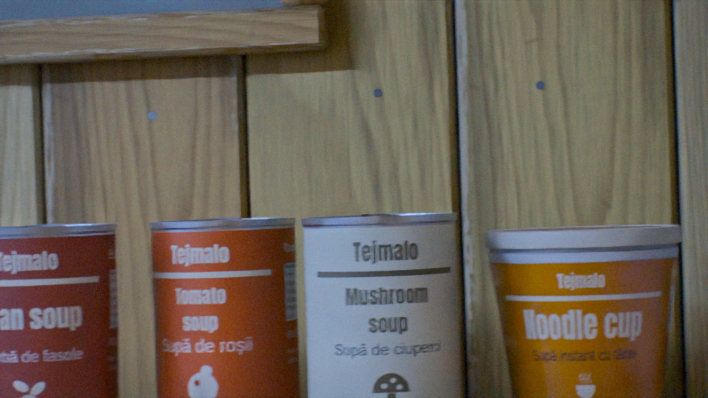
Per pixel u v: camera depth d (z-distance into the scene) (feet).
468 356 3.259
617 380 2.770
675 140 3.242
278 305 2.930
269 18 3.230
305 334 3.294
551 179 3.229
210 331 2.888
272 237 2.923
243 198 3.316
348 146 3.281
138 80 3.338
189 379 2.900
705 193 3.190
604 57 3.215
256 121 3.305
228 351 2.888
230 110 3.314
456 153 3.272
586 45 3.219
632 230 2.746
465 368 3.297
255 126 3.306
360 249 2.722
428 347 2.737
